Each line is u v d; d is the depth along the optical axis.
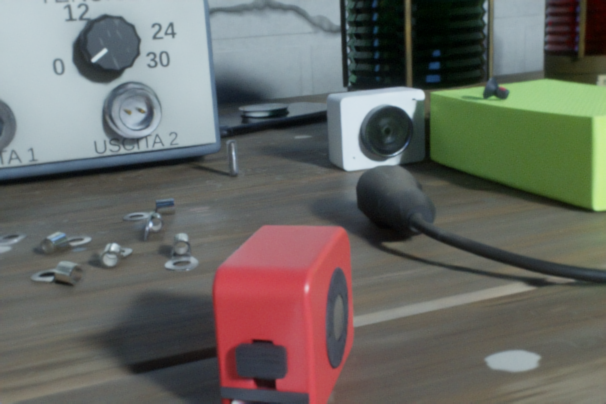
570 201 0.324
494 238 0.291
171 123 0.442
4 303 0.255
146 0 0.423
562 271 0.235
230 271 0.166
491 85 0.375
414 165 0.427
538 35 0.886
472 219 0.317
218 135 0.459
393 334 0.212
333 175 0.419
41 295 0.260
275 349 0.162
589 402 0.172
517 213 0.322
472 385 0.182
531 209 0.326
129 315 0.238
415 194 0.284
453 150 0.402
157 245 0.308
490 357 0.196
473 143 0.384
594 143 0.307
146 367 0.205
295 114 0.602
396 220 0.284
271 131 0.575
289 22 0.777
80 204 0.384
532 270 0.239
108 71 0.409
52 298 0.257
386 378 0.188
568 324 0.212
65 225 0.346
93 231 0.334
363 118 0.418
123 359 0.208
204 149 0.457
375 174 0.308
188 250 0.288
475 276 0.252
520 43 0.880
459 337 0.208
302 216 0.337
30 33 0.406
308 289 0.160
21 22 0.404
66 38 0.413
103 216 0.358
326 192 0.378
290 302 0.161
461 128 0.392
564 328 0.210
